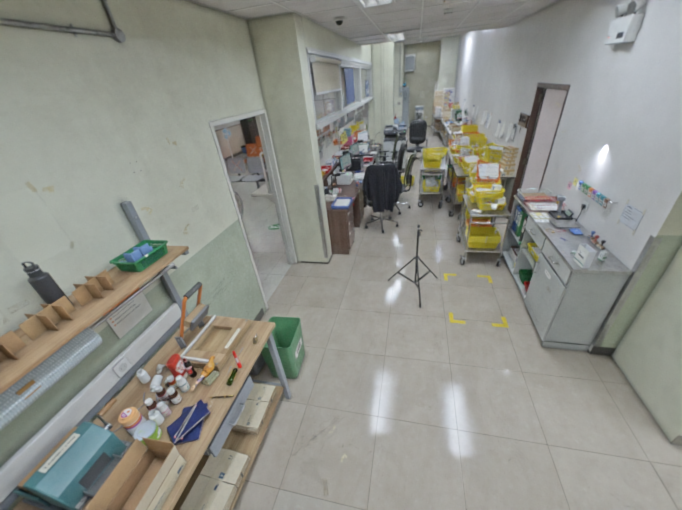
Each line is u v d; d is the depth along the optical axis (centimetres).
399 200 612.1
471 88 861.5
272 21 276.8
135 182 175.1
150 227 186.6
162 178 194.0
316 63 332.0
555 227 276.1
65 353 124.5
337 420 226.1
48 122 131.8
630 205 215.6
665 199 186.1
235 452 189.8
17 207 122.6
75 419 143.9
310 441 214.5
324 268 413.3
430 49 1261.3
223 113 252.8
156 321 190.4
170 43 195.1
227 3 224.6
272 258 450.7
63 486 112.6
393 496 181.9
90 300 136.6
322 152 577.5
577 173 287.7
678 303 191.9
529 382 238.8
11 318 122.3
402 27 426.6
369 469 195.8
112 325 164.3
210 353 178.3
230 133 1087.8
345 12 294.3
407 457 199.9
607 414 211.9
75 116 142.3
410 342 285.6
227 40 253.4
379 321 314.0
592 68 269.9
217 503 166.9
